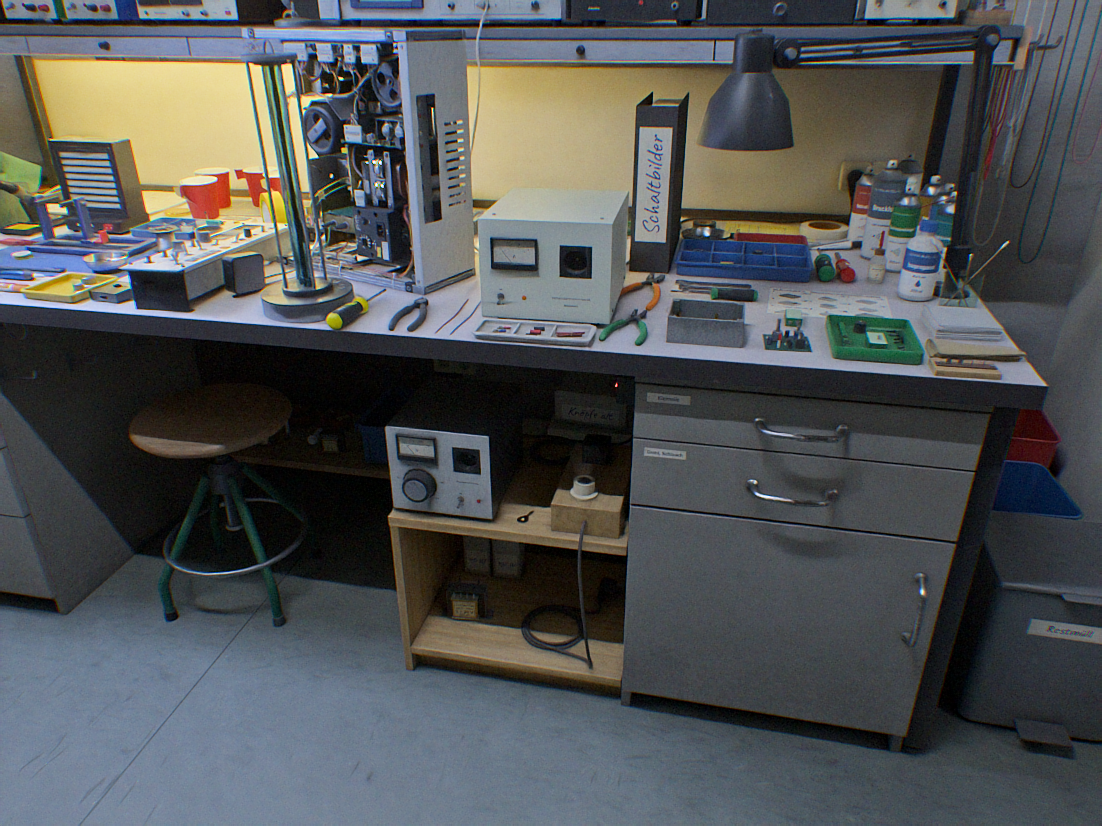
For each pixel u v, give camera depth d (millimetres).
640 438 1375
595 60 1595
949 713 1654
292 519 2289
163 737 1609
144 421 1782
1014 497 1958
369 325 1394
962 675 1630
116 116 2337
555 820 1440
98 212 1966
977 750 1573
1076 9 1811
